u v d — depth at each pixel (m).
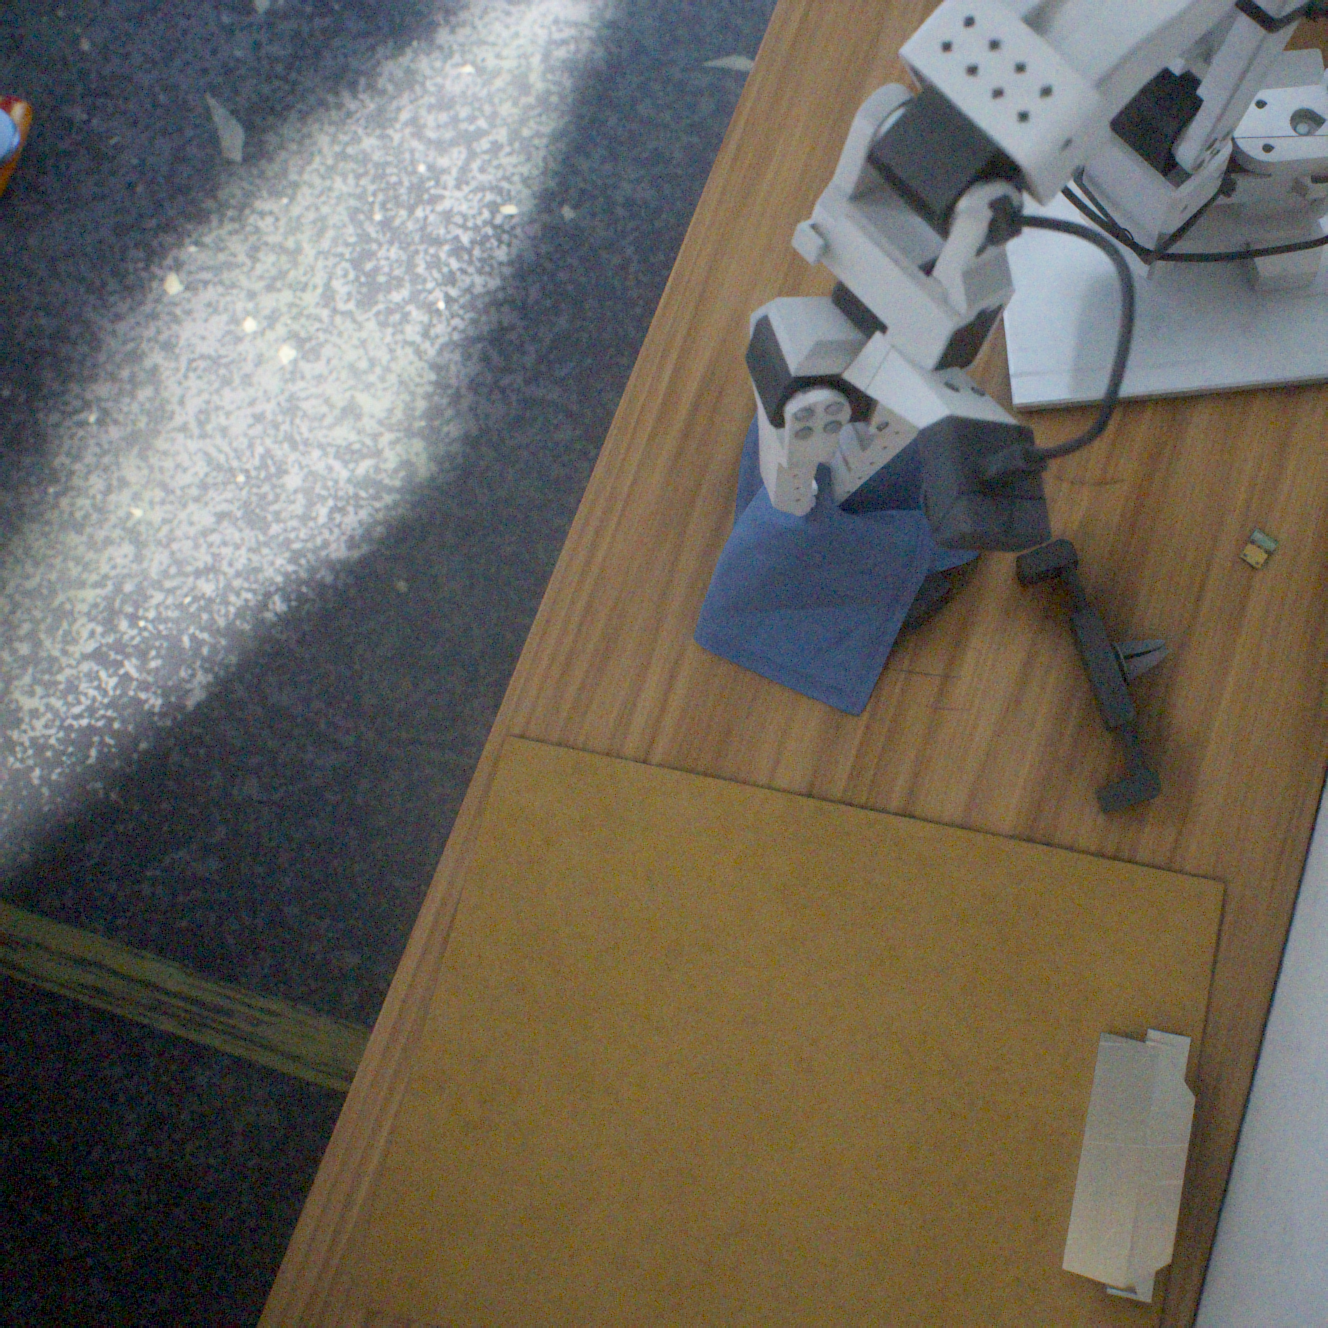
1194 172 0.450
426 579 1.290
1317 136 0.504
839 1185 0.492
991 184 0.338
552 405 1.332
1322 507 0.556
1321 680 0.539
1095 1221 0.485
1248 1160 0.480
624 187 1.390
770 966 0.511
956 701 0.538
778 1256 0.487
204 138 1.408
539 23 1.439
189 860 1.228
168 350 1.350
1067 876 0.518
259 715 1.260
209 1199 1.158
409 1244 0.489
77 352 1.351
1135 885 0.517
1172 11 0.334
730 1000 0.508
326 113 1.414
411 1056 0.507
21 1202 1.159
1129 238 0.493
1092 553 0.553
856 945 0.513
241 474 1.318
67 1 1.450
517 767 0.530
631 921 0.516
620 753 0.534
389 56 1.430
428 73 1.425
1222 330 0.565
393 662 1.271
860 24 0.614
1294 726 0.535
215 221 1.385
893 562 0.485
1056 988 0.508
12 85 1.426
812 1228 0.489
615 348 1.347
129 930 1.213
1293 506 0.557
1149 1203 0.480
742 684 0.541
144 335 1.355
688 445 0.566
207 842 1.232
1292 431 0.565
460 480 1.314
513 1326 0.482
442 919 0.519
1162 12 0.334
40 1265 1.146
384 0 1.447
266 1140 1.169
